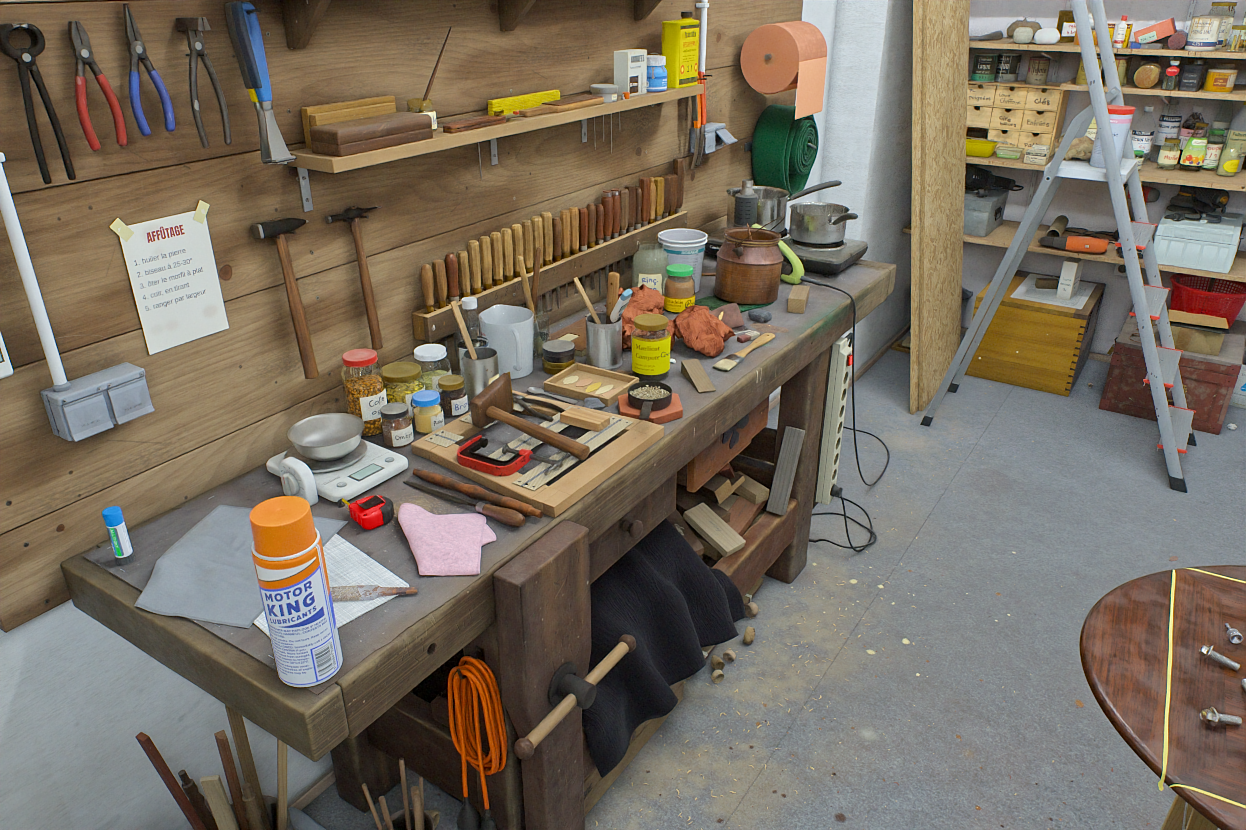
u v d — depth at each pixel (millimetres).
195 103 1409
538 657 1486
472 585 1384
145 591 1345
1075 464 3502
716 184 2993
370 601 1339
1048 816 2053
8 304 1293
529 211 2217
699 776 2155
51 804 1562
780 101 3246
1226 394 3646
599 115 2150
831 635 2609
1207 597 1483
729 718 2321
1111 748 2231
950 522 3138
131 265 1424
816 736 2267
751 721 2312
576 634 1575
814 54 2849
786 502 2593
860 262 2885
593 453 1750
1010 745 2240
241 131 1527
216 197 1519
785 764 2187
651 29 2461
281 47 1551
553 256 2303
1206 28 3371
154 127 1404
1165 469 3466
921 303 3742
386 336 1921
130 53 1334
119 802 1675
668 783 2137
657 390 1918
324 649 1173
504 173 2107
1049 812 2062
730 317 2332
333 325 1794
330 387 1826
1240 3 3633
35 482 1385
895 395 4067
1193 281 4032
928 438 3696
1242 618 1435
